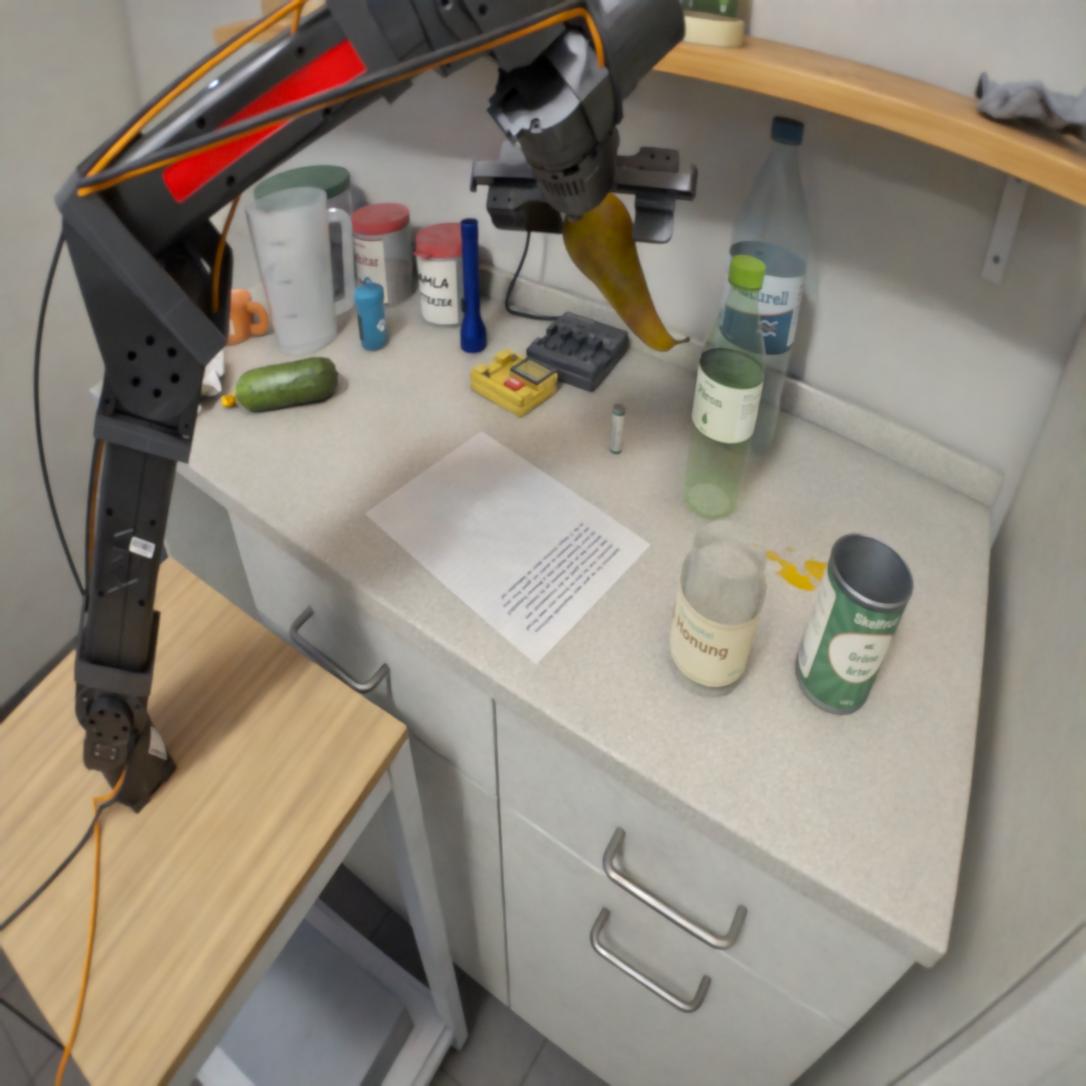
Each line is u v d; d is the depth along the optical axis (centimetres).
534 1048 115.3
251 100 29.3
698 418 65.1
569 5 29.5
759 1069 69.0
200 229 37.6
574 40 33.0
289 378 80.0
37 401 37.2
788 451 78.7
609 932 72.1
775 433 81.1
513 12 30.1
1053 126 43.3
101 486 37.6
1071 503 48.9
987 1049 33.2
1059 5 46.3
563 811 64.3
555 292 96.6
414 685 69.8
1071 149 44.2
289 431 79.5
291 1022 93.9
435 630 59.5
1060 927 29.2
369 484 72.8
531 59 31.7
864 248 70.0
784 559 66.3
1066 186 39.5
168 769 54.7
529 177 45.8
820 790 49.3
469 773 72.3
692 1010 62.2
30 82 110.8
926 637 59.5
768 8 63.0
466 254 84.7
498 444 77.8
